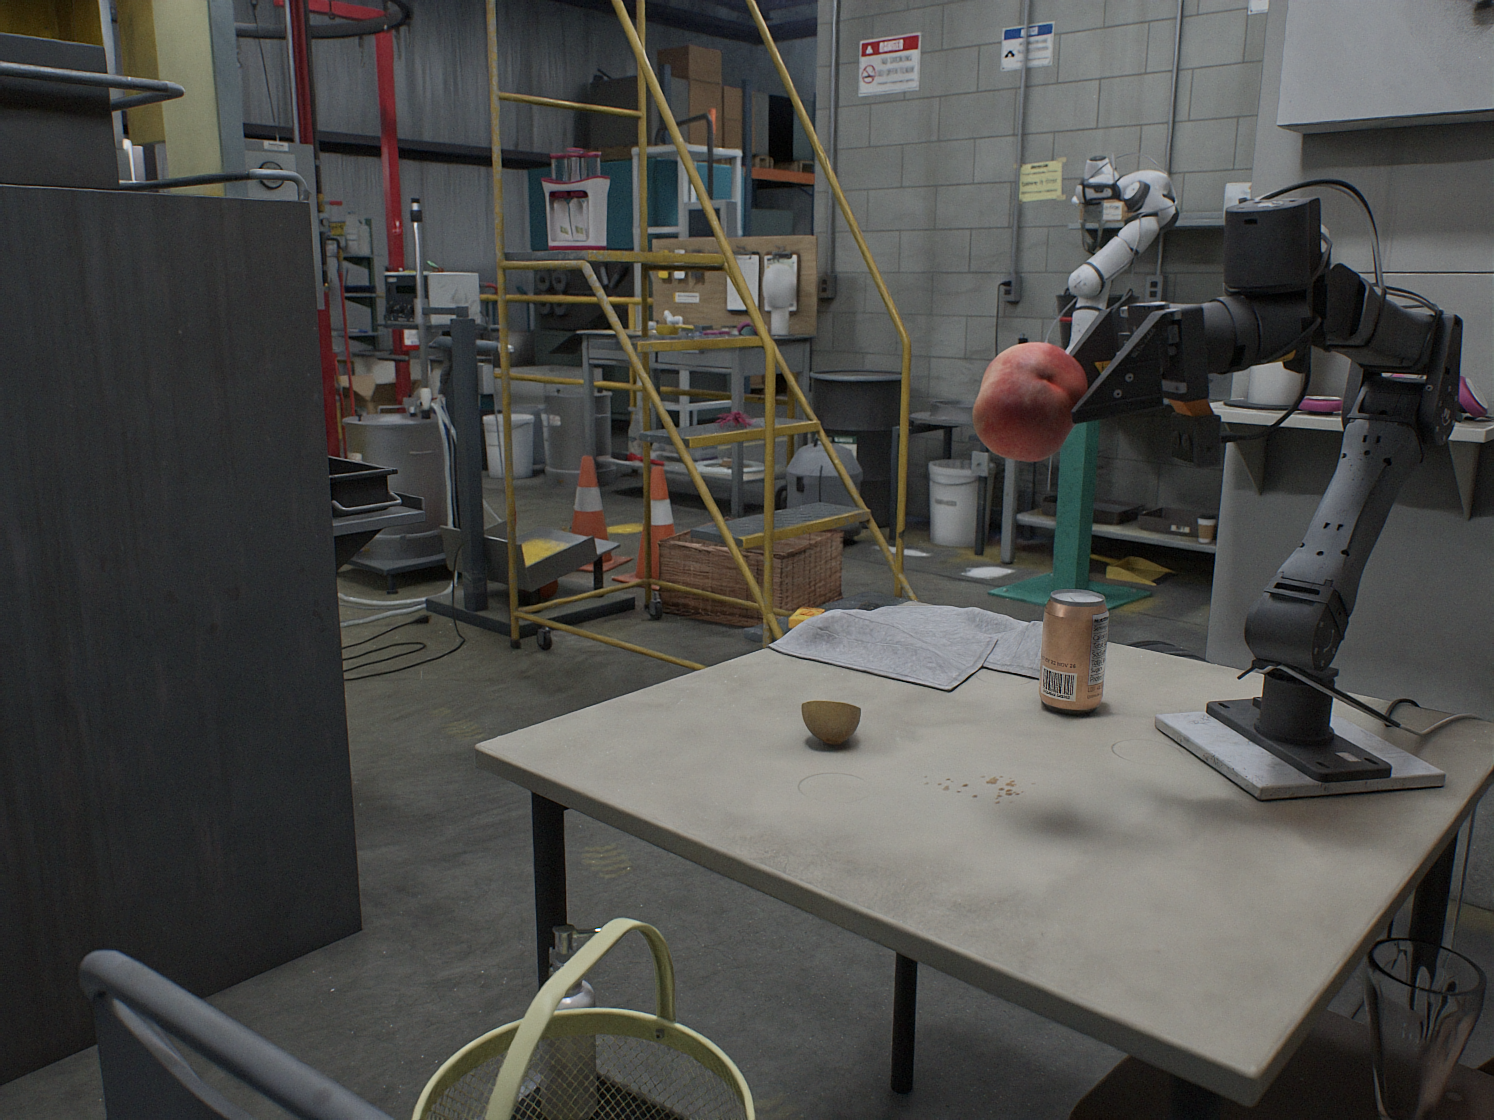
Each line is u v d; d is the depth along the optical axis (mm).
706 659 3870
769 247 6373
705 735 1205
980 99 5610
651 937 932
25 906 1801
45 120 1687
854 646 1454
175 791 1945
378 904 2346
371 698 3493
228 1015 1991
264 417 1959
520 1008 2015
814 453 5403
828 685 1356
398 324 4809
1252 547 2534
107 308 1757
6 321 1664
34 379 1701
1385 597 2378
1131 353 924
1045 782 1097
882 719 1252
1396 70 2086
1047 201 5473
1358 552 1121
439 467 4797
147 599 1865
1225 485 2550
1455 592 2294
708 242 6652
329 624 2104
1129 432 5396
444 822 2701
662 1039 970
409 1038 1934
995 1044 1927
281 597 2029
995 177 5624
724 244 3076
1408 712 1281
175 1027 665
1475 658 2290
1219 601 2600
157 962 1967
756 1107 1777
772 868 935
